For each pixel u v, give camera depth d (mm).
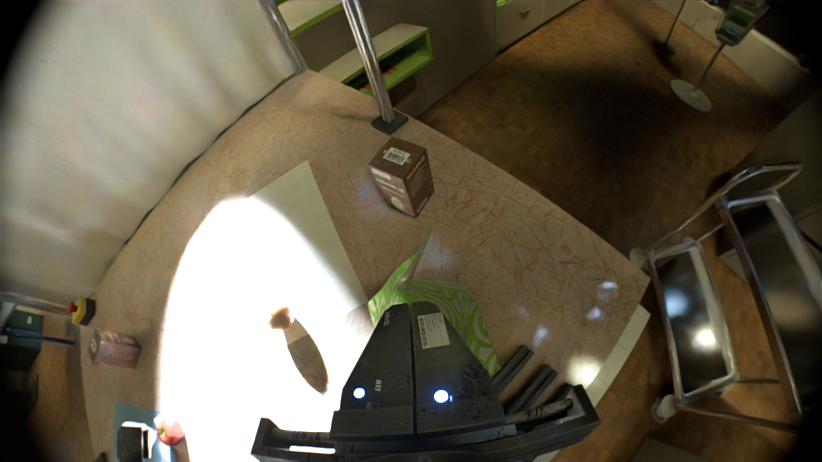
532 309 364
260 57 678
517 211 436
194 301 465
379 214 477
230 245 510
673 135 1447
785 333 337
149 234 598
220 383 379
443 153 514
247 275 469
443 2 1303
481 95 1865
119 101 428
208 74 582
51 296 444
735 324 851
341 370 369
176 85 531
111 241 574
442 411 94
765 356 719
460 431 89
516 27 1929
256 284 457
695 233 1130
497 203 448
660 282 907
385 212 477
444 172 494
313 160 570
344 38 1077
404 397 108
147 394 379
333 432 88
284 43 698
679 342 776
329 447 100
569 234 402
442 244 433
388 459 72
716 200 551
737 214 512
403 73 1252
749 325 819
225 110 687
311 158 574
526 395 297
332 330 399
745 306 867
